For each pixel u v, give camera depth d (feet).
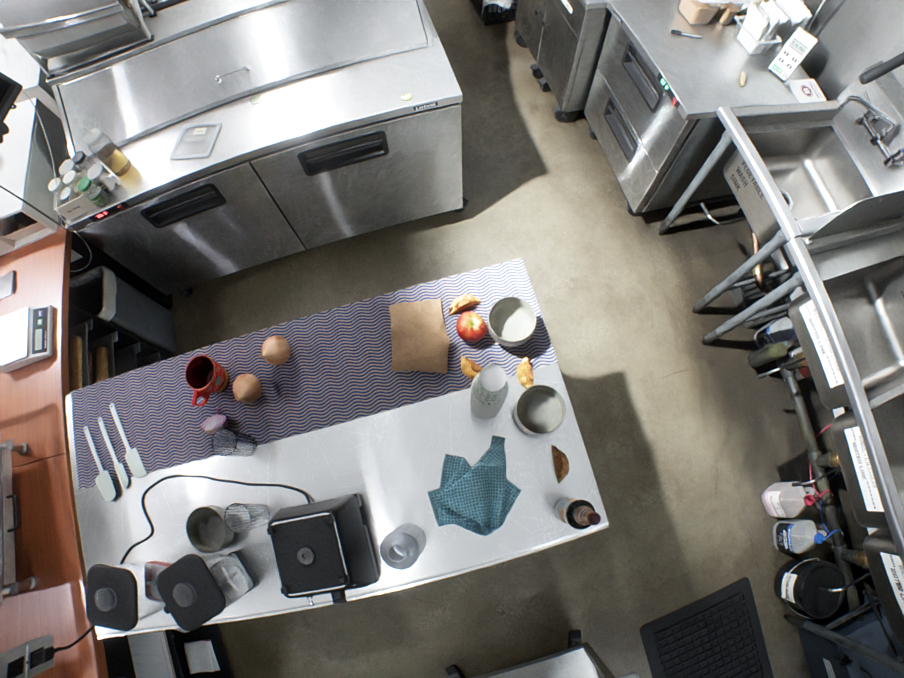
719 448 6.876
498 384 3.012
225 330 7.386
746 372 7.188
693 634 6.090
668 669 5.953
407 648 6.138
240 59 4.793
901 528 3.594
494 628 6.222
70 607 3.546
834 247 4.617
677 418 7.008
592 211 7.938
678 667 5.976
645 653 6.069
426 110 5.119
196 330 7.389
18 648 2.584
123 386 4.090
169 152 4.789
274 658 6.044
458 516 3.732
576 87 7.311
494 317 4.187
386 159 5.714
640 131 6.287
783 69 5.068
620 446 6.906
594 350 7.293
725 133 5.207
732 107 4.888
